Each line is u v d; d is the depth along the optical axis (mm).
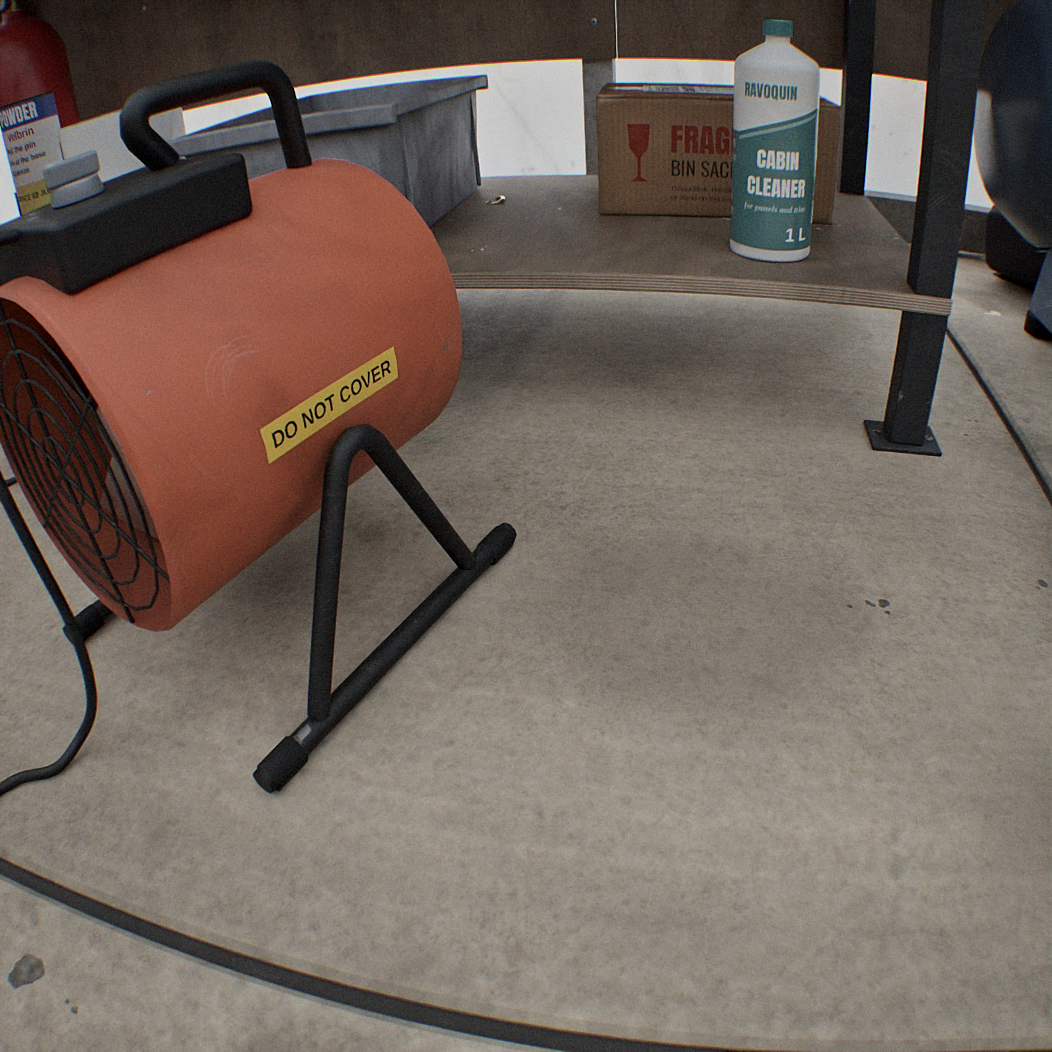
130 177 411
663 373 929
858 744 478
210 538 408
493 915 404
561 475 756
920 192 631
